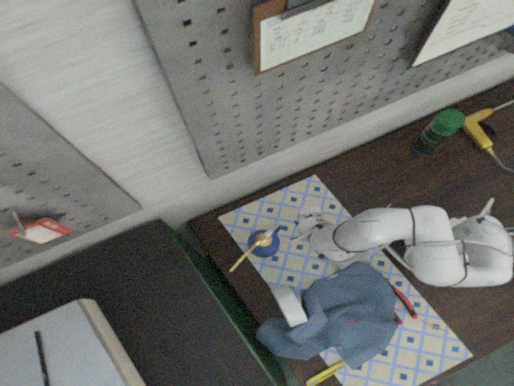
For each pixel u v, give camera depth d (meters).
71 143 0.636
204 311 1.020
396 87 0.965
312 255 1.211
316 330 1.108
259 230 1.163
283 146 0.990
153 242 1.078
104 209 0.867
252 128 0.821
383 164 1.308
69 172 0.671
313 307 1.114
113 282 1.045
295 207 1.260
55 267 1.059
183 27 0.487
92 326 0.912
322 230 1.062
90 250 1.073
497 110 1.369
